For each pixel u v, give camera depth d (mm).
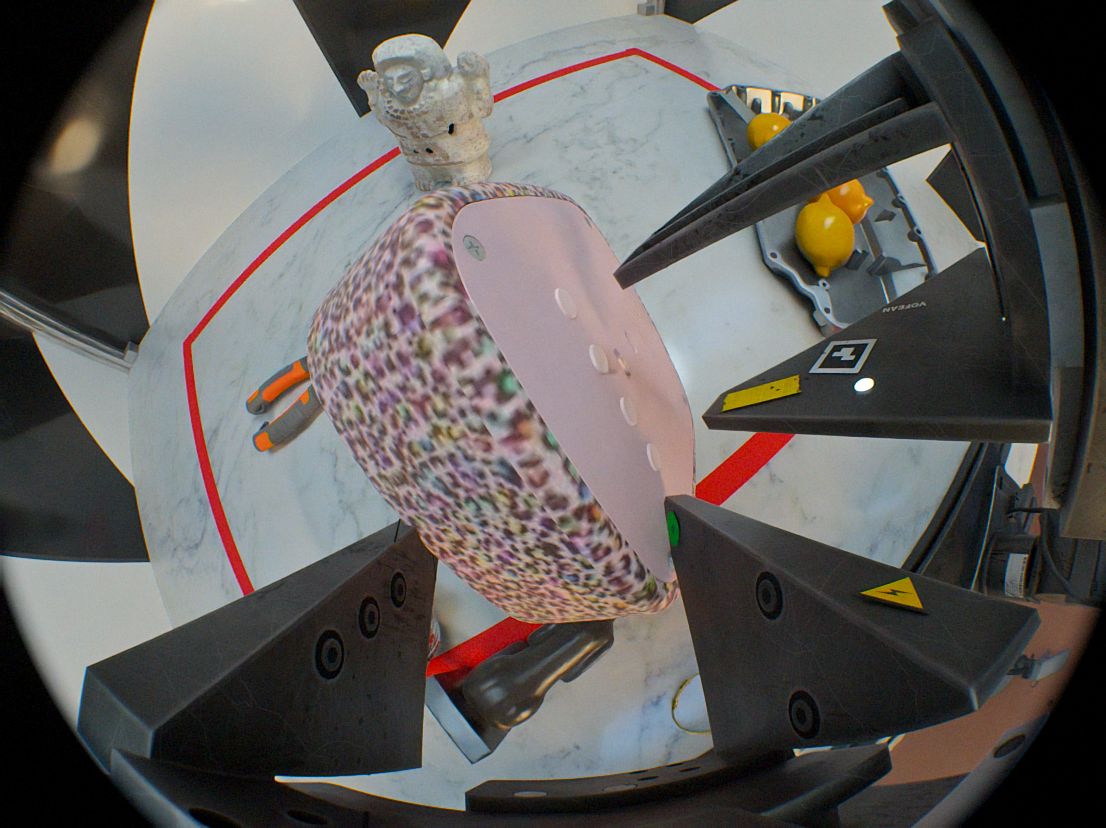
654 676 223
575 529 71
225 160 316
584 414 83
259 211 400
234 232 399
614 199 324
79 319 233
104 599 164
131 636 177
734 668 55
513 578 87
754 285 289
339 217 362
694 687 217
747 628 52
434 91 227
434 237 60
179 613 261
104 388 304
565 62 410
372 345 65
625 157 339
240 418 310
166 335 372
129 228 246
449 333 59
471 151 301
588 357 95
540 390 71
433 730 222
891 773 324
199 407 324
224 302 359
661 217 314
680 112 357
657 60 399
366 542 72
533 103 381
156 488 307
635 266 73
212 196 343
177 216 313
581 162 341
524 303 77
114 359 331
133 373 371
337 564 58
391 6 278
